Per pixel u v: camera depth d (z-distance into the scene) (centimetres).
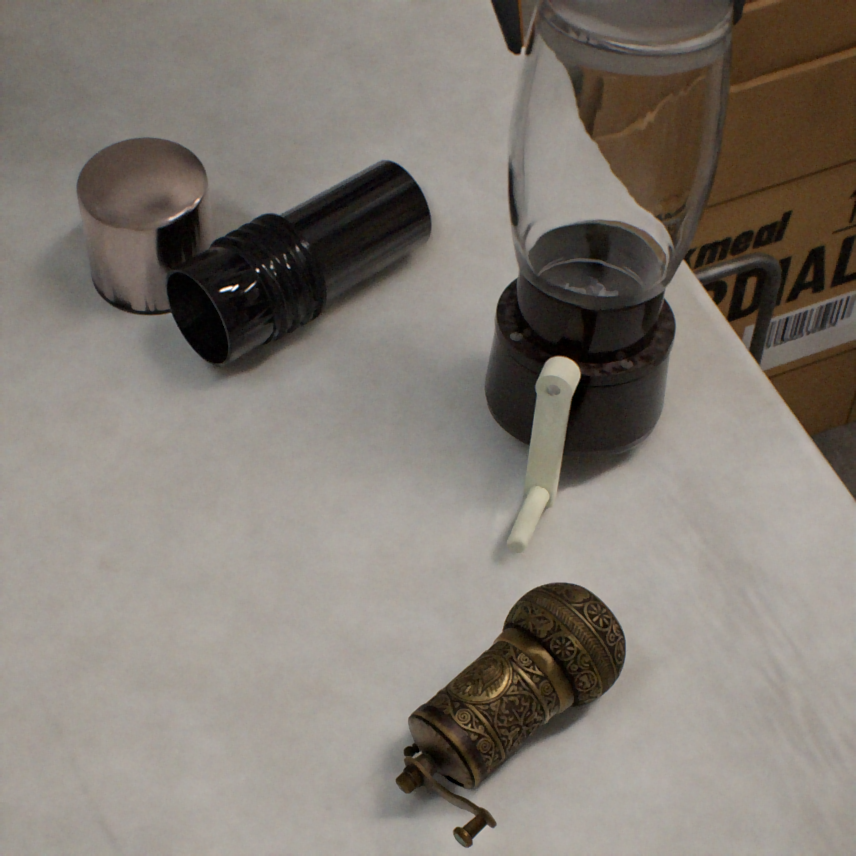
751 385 80.8
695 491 77.7
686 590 75.0
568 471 78.5
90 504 78.0
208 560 76.3
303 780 70.6
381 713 72.2
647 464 78.6
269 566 76.1
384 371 81.7
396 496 77.9
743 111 145.8
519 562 75.9
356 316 83.5
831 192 158.3
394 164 82.7
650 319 73.3
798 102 147.5
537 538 76.6
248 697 72.7
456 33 93.8
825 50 146.5
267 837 69.3
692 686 72.6
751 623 74.1
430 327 83.0
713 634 73.9
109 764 71.2
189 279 81.2
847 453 187.5
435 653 73.6
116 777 70.9
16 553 76.7
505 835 69.2
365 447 79.4
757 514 77.0
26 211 87.5
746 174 152.1
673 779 70.3
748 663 73.1
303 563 76.1
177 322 81.7
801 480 78.0
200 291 82.0
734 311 166.4
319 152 89.3
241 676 73.2
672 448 79.0
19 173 88.9
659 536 76.5
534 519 75.4
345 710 72.3
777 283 149.2
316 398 80.9
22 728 72.1
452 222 86.6
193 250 81.7
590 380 73.5
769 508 77.2
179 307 81.6
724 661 73.2
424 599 75.0
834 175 156.6
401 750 71.3
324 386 81.3
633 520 77.0
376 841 69.2
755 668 73.0
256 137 90.0
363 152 89.2
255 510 77.7
